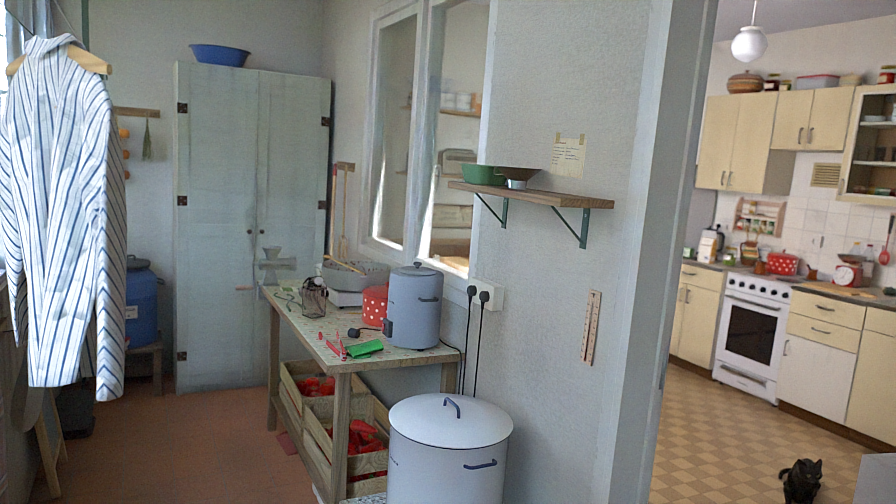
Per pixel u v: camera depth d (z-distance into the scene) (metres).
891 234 3.868
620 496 1.550
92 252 1.285
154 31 3.479
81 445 2.899
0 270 2.224
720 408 3.961
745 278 4.181
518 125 1.897
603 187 1.554
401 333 2.142
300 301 2.740
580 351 1.641
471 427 1.672
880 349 3.390
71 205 1.263
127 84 3.467
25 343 1.968
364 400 2.729
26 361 1.963
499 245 2.004
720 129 4.631
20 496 2.287
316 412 2.628
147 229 3.650
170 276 3.756
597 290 1.578
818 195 4.286
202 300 3.480
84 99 1.229
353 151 3.349
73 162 1.263
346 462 2.107
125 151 3.450
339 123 3.576
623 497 1.556
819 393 3.697
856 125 3.752
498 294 1.972
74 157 1.263
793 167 4.428
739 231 4.846
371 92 3.135
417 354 2.134
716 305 4.351
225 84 3.328
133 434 3.042
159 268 3.719
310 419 2.528
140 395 3.502
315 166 3.633
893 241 3.858
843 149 3.824
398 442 1.670
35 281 1.332
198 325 3.496
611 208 1.515
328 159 3.789
